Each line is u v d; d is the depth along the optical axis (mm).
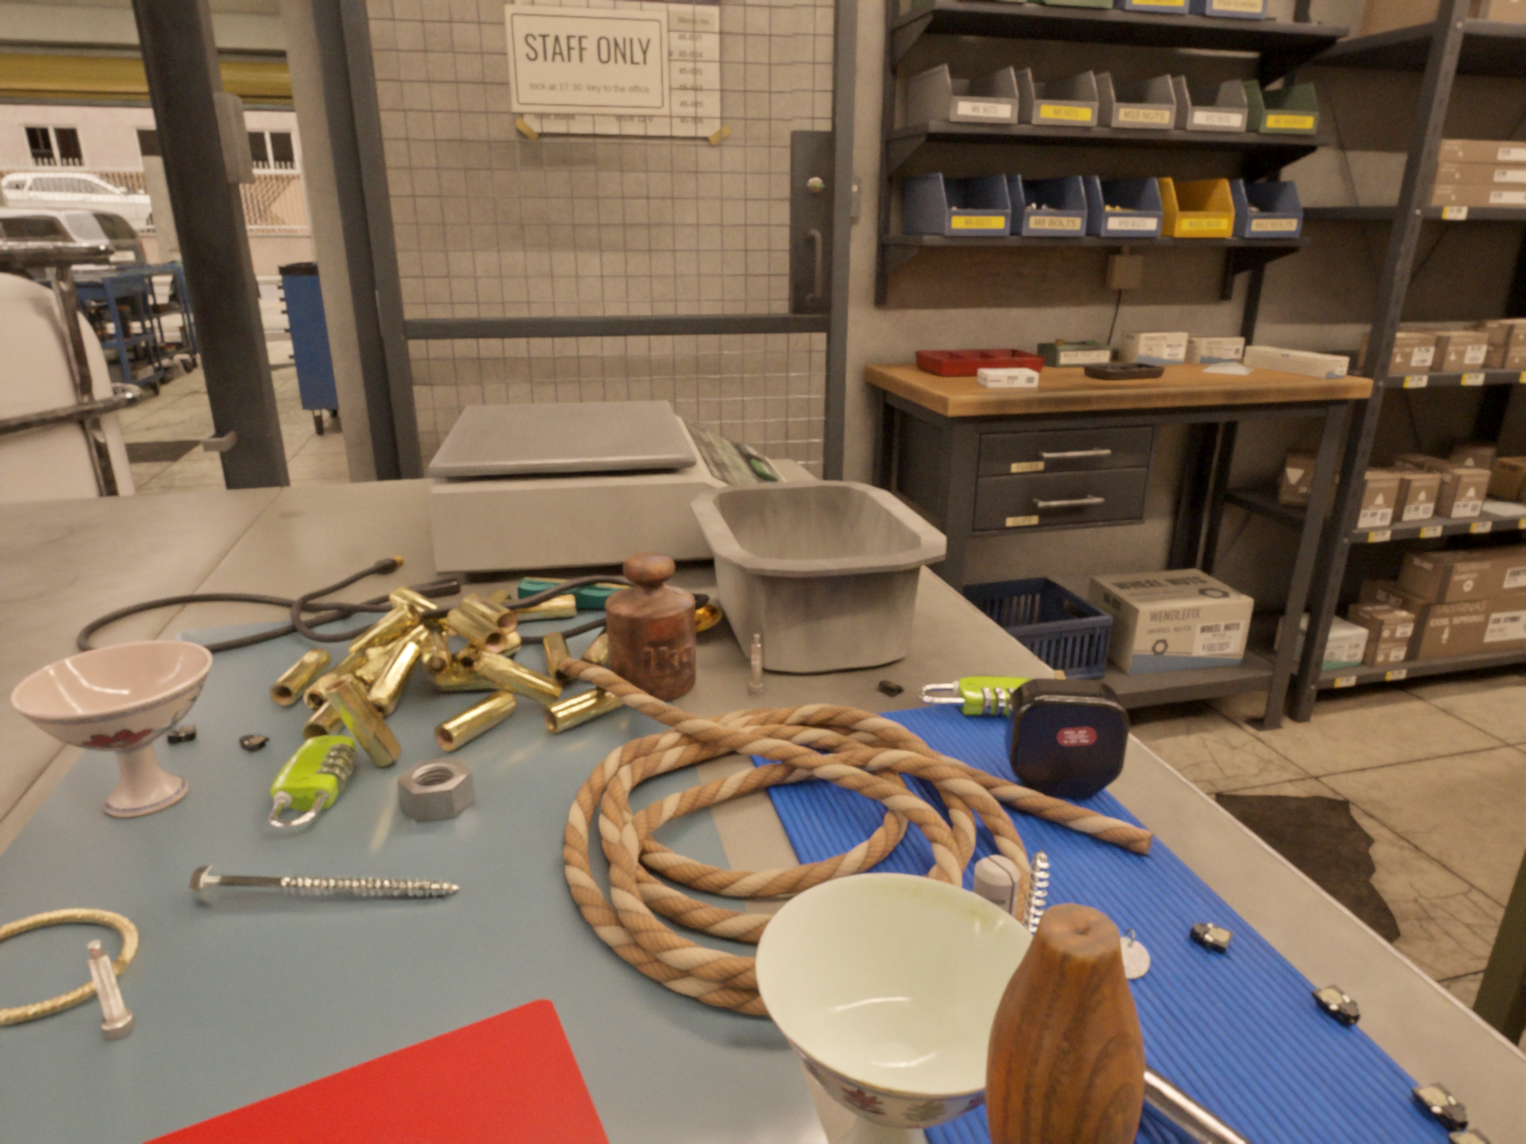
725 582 663
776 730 511
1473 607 2567
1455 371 2288
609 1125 300
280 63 10500
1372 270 2633
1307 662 2454
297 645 642
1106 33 2092
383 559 775
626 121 2033
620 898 371
